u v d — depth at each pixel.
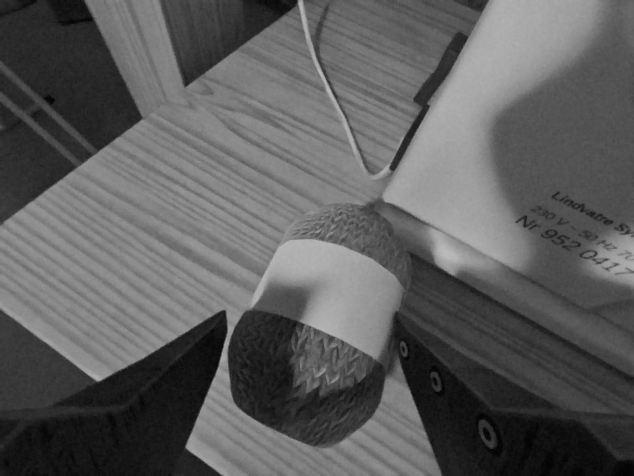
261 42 0.276
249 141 0.221
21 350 0.770
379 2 0.336
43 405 0.725
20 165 1.010
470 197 0.132
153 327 0.156
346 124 0.235
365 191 0.213
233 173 0.206
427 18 0.334
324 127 0.237
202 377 0.099
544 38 0.080
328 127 0.237
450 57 0.115
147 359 0.084
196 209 0.190
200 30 0.252
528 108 0.095
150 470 0.075
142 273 0.167
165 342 0.153
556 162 0.102
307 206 0.201
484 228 0.142
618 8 0.070
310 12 0.310
